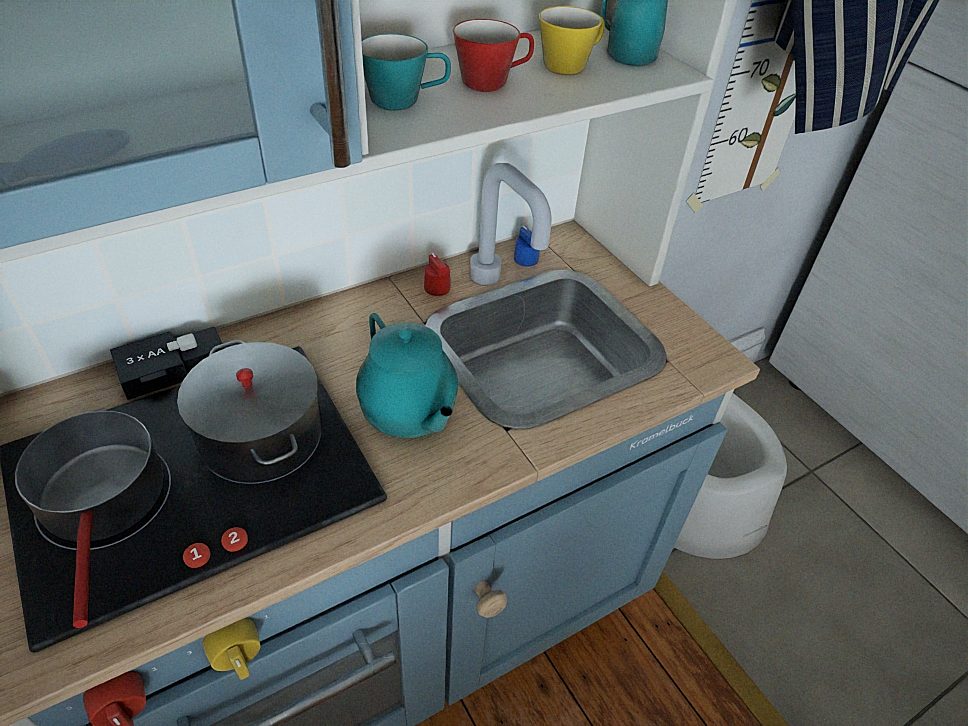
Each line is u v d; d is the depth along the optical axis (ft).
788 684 3.534
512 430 2.209
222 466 1.939
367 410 2.078
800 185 3.947
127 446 2.036
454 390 2.117
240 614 1.773
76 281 2.083
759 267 4.301
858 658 3.644
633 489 2.574
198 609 1.752
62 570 1.774
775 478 3.706
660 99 2.077
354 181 2.359
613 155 2.668
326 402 2.214
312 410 1.981
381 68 1.769
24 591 1.729
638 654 3.605
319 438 2.112
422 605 2.288
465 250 2.829
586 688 3.473
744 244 4.041
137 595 1.740
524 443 2.175
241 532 1.864
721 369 2.448
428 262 2.768
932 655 3.673
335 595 2.055
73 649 1.664
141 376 2.183
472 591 2.419
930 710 3.472
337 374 2.336
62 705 1.719
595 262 2.838
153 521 1.887
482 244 2.611
